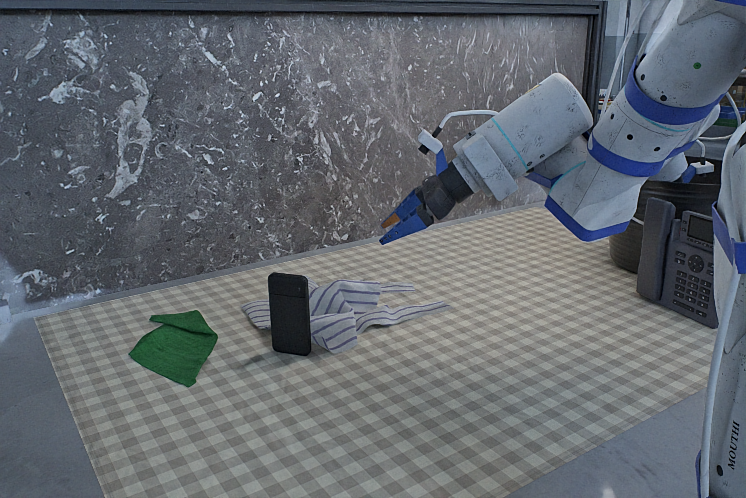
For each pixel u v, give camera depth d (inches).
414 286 54.66
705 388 38.64
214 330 46.95
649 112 32.06
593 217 37.02
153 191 53.86
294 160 60.56
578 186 37.35
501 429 34.84
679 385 38.94
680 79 30.39
